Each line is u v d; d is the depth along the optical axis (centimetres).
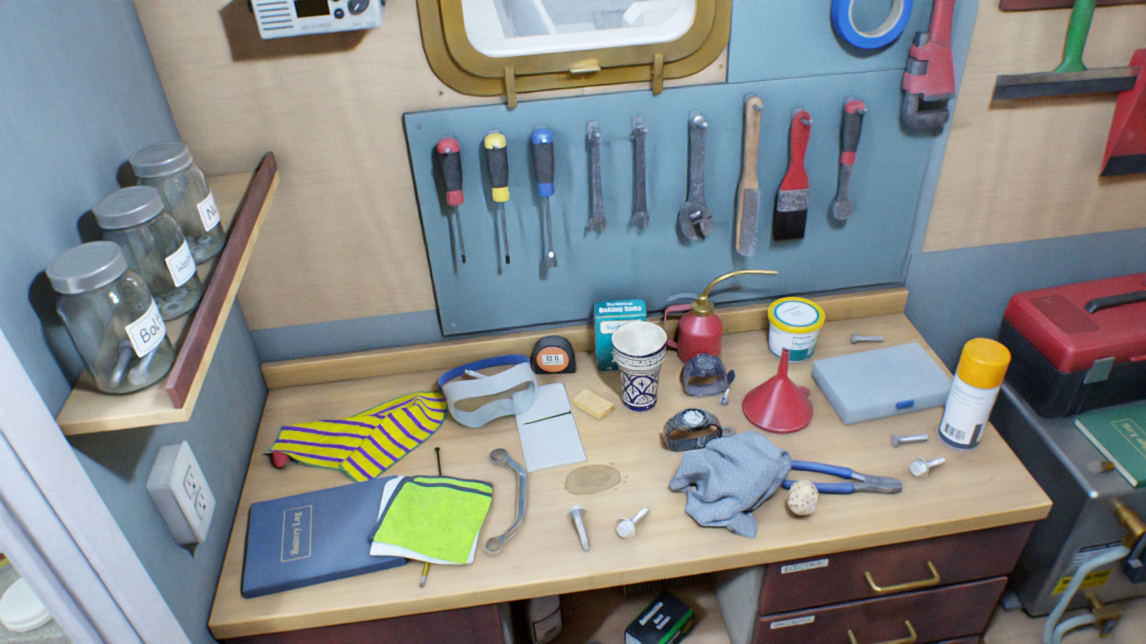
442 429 130.5
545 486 119.4
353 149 118.7
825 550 110.3
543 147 116.7
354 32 108.7
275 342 137.3
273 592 105.8
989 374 111.2
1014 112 129.6
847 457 120.9
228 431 119.8
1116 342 129.8
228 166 117.5
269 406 137.1
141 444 91.5
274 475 123.8
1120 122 127.4
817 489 114.9
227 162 117.2
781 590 116.5
